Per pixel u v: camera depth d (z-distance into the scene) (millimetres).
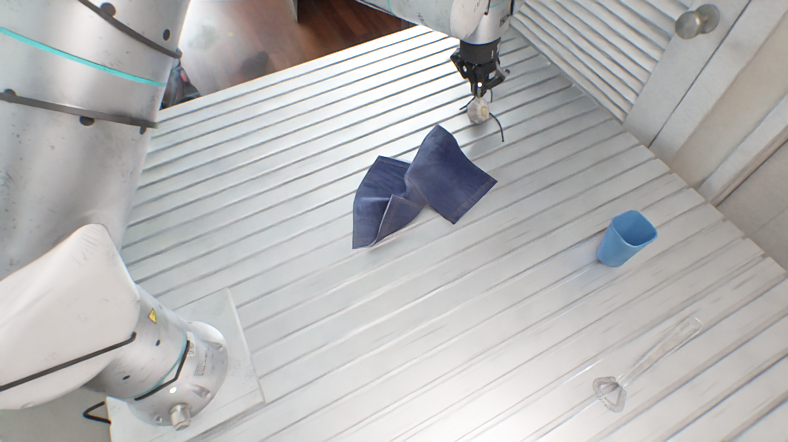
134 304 357
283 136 970
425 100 1015
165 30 290
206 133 973
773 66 722
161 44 291
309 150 934
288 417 640
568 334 702
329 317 737
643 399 646
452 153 894
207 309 719
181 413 593
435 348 705
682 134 912
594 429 624
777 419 627
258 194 880
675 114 908
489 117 983
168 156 931
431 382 671
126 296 345
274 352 694
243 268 778
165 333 523
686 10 835
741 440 613
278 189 876
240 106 1015
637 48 964
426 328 712
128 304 350
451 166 881
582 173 887
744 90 778
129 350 466
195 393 613
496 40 741
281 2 2615
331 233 816
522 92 1025
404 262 780
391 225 794
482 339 700
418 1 581
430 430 627
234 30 2463
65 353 317
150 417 610
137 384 510
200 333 639
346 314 727
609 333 702
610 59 1041
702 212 829
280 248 800
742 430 631
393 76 1065
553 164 914
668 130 939
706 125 870
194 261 788
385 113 1006
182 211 850
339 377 671
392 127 968
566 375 678
